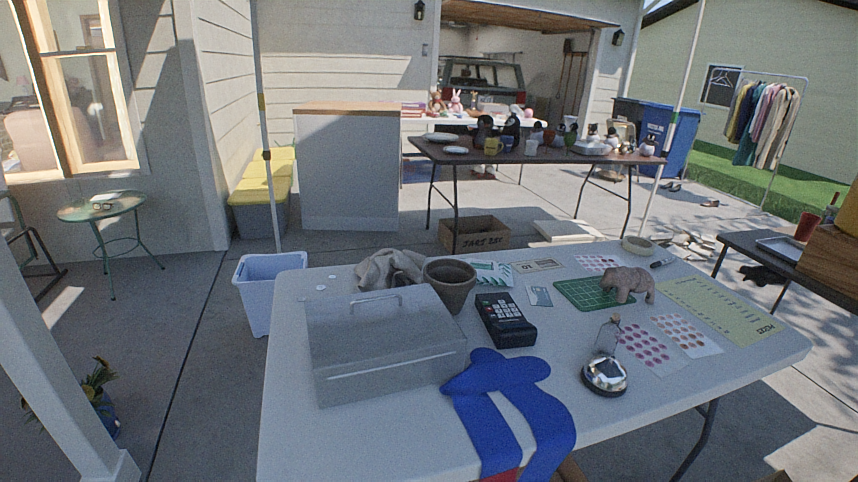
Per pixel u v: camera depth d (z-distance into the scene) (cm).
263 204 259.1
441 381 63.2
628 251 113.9
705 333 77.3
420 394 60.7
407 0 462.9
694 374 65.8
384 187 278.4
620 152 262.7
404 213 331.4
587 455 127.2
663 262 105.4
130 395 137.4
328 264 244.0
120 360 153.7
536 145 229.2
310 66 469.2
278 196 266.4
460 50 1180.7
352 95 501.0
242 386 148.5
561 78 738.8
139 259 235.5
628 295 90.1
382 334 60.4
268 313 170.3
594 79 583.6
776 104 337.9
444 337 60.5
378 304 67.8
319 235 282.7
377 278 85.0
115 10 172.5
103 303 189.6
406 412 57.2
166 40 188.8
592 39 570.2
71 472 105.0
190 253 247.1
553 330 77.3
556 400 60.1
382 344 58.3
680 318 82.2
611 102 614.5
